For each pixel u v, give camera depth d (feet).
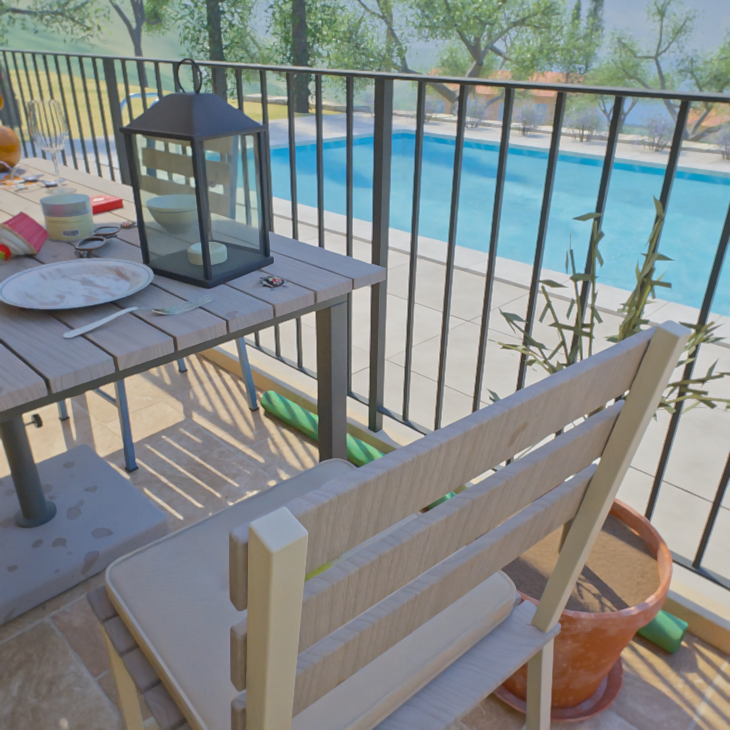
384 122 4.775
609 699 3.750
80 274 3.156
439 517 1.496
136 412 6.675
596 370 1.646
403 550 1.446
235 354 7.471
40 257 3.464
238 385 7.219
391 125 4.838
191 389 7.131
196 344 2.671
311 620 1.330
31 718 3.687
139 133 2.912
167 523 4.964
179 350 2.814
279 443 6.207
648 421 1.909
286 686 1.238
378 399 5.883
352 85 4.941
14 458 4.581
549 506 1.955
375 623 1.553
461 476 1.446
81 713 3.719
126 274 3.129
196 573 2.547
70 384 2.325
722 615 4.171
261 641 1.126
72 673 3.950
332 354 3.553
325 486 1.166
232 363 7.402
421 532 1.461
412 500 1.351
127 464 5.748
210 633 2.281
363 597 1.435
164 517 4.941
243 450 6.100
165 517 4.947
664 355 1.758
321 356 3.610
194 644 2.244
